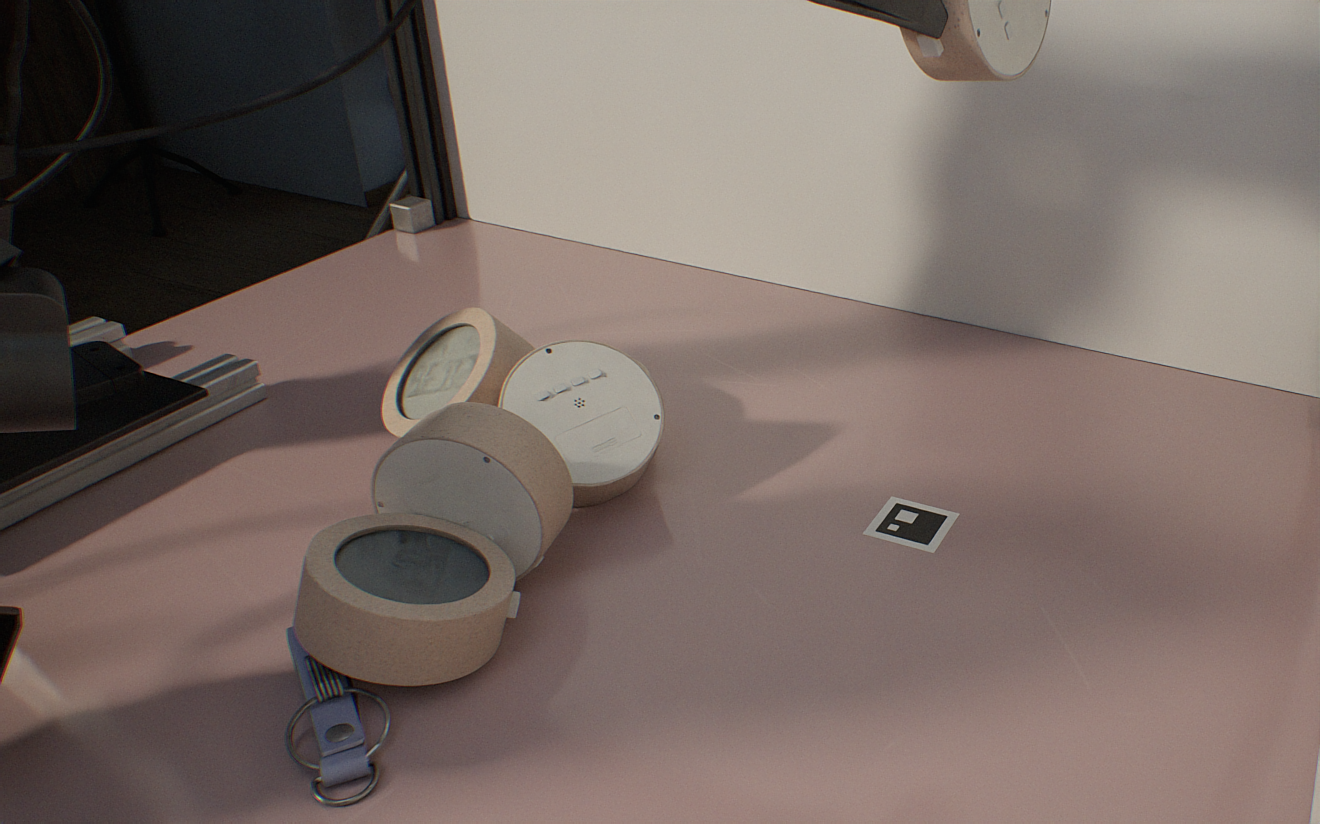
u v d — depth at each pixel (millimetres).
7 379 485
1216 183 864
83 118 3712
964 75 574
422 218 1123
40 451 684
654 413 725
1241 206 865
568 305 993
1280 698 605
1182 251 898
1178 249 899
